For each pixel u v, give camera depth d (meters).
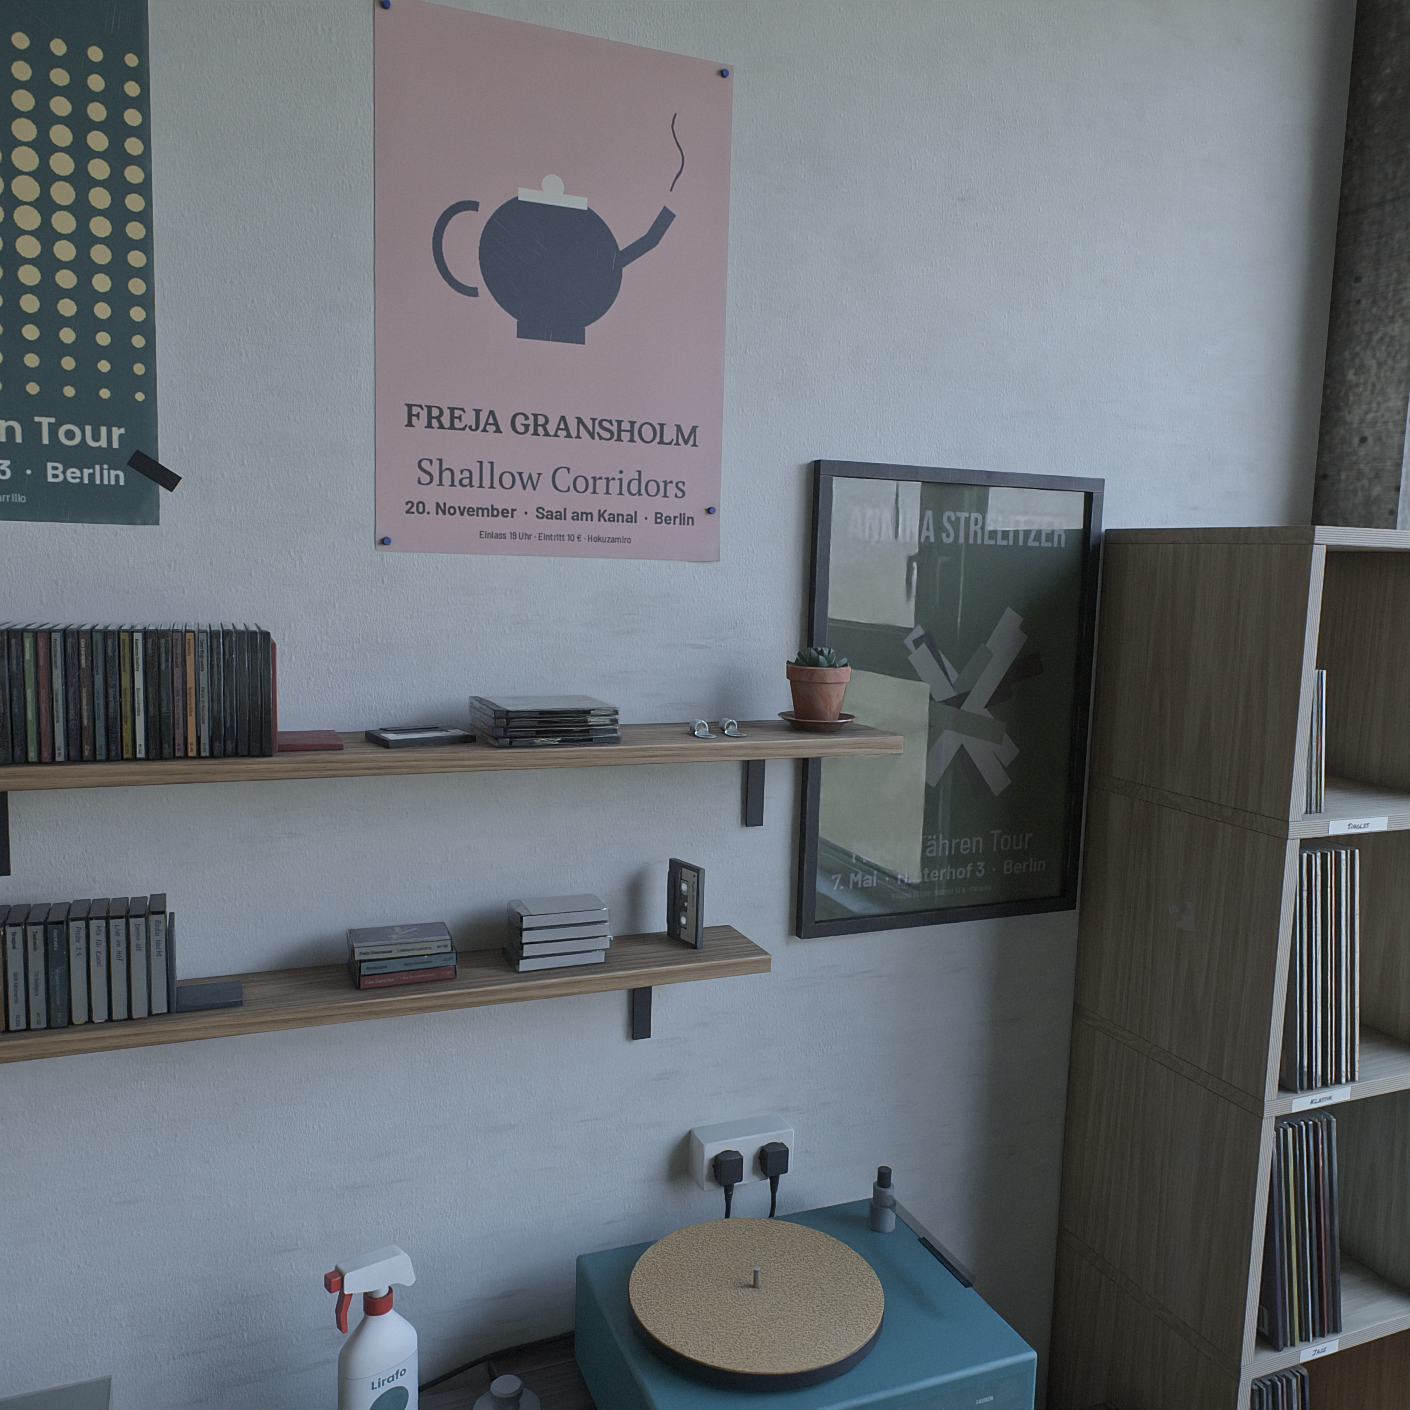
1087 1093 1.802
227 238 1.256
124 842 1.286
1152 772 1.667
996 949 1.764
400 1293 1.468
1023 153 1.621
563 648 1.452
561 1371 1.490
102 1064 1.304
